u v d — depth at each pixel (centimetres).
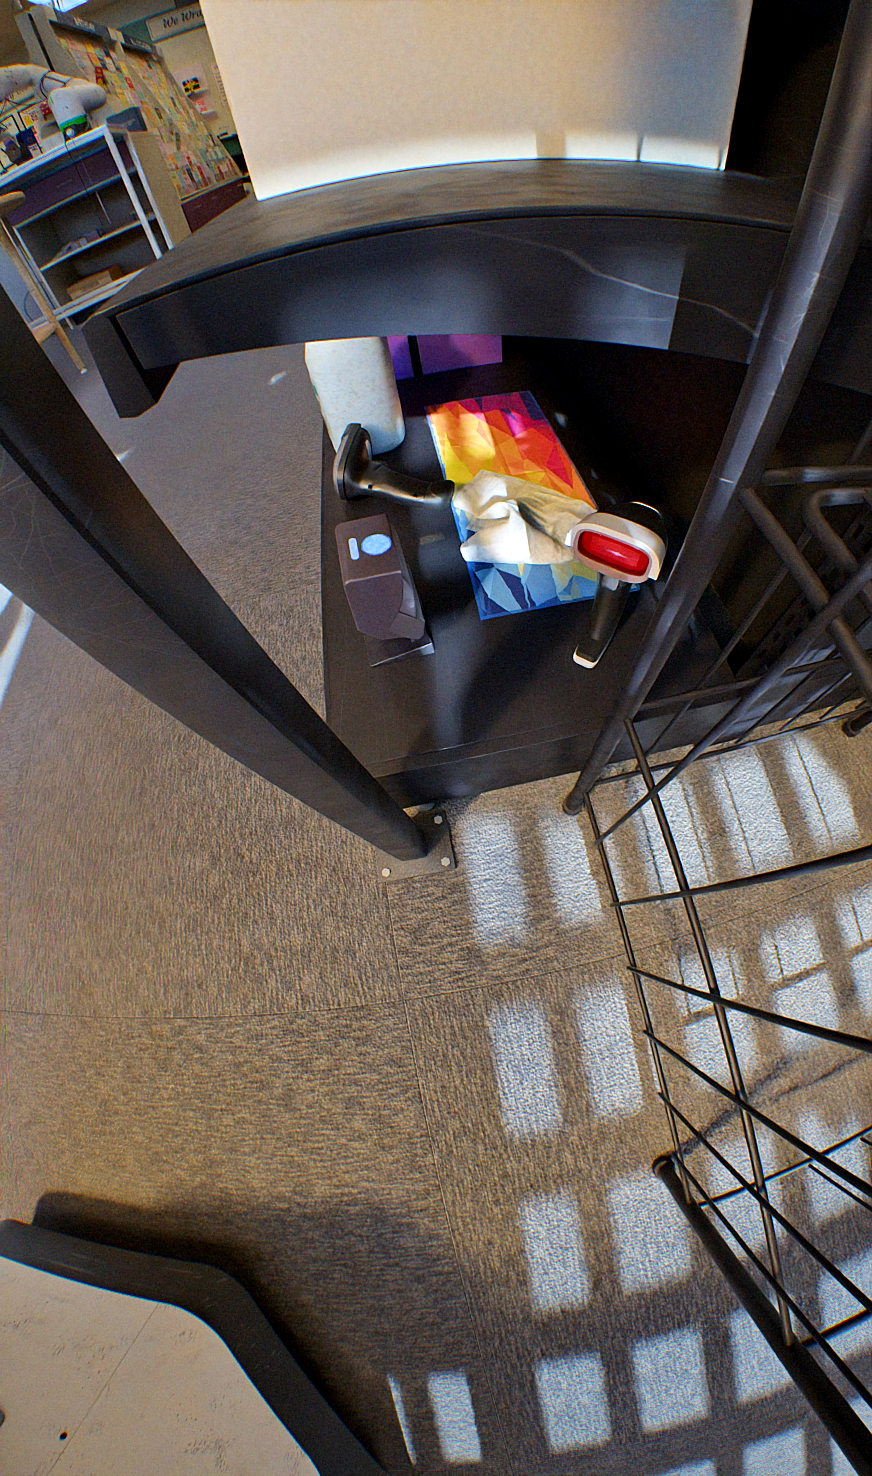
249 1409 15.3
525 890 49.5
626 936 38.4
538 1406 21.4
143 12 184.4
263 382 111.3
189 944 48.2
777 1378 19.4
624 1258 30.0
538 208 9.4
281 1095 40.2
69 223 171.7
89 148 113.3
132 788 58.1
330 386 52.7
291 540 77.8
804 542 17.4
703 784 53.3
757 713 47.8
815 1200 29.8
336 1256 31.4
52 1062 40.6
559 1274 29.7
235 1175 35.7
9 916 49.6
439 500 54.1
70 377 149.7
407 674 45.8
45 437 6.9
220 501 85.9
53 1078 39.6
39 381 6.6
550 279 11.3
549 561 50.3
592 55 13.3
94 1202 32.3
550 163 17.2
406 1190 35.2
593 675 44.3
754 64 15.7
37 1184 32.4
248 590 73.1
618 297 11.9
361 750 42.4
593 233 10.1
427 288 11.1
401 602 39.0
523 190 11.2
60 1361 12.6
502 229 9.8
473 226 9.7
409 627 42.2
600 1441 18.2
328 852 52.8
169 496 89.3
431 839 52.4
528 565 51.1
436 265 10.5
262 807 55.9
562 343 70.3
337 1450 15.3
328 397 54.1
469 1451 18.5
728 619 63.9
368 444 56.2
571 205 9.4
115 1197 33.0
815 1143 33.0
